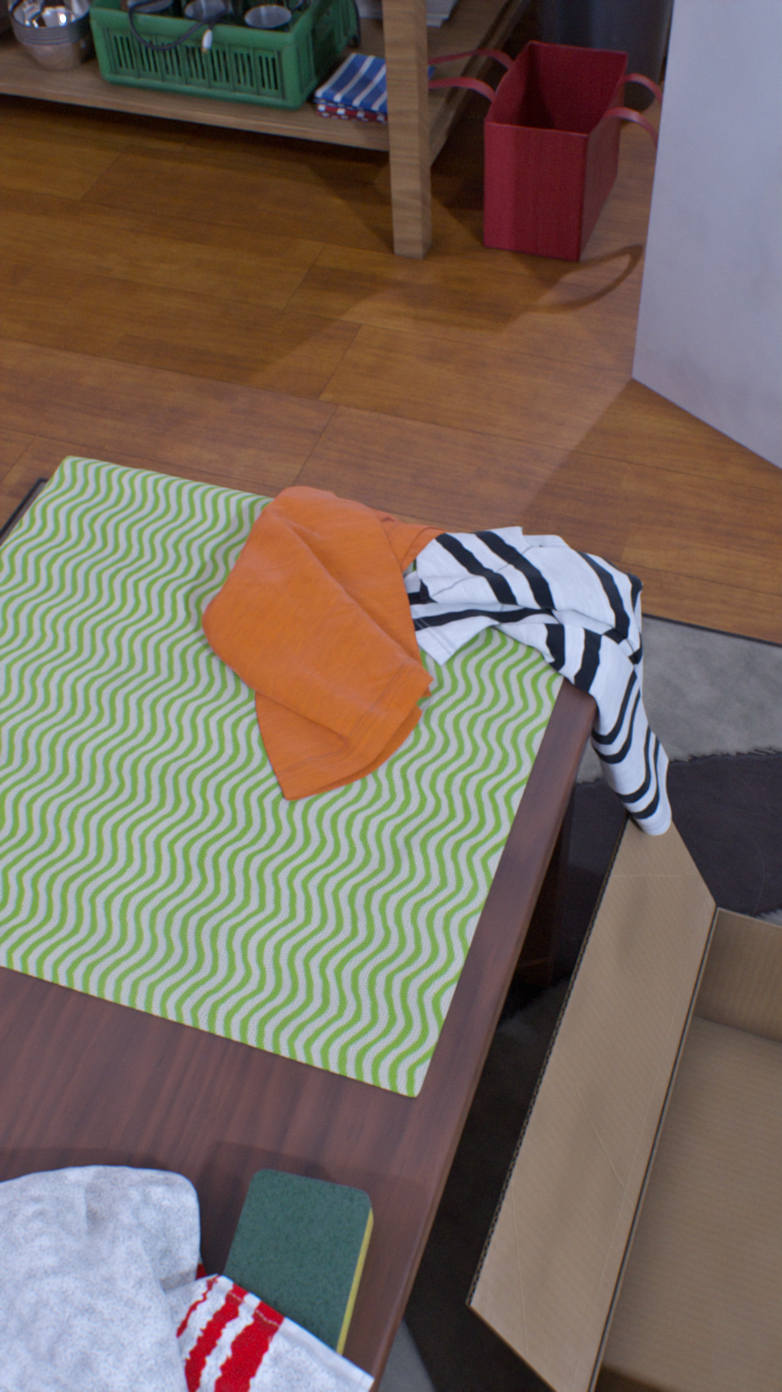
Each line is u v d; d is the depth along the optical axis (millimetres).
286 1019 817
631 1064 1077
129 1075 799
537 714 954
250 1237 708
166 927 859
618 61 2244
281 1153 767
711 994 1350
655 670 1686
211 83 2252
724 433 1967
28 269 2287
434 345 2120
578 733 944
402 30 1977
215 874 882
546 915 1311
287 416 2026
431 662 987
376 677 965
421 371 2081
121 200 2409
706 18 1607
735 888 1490
